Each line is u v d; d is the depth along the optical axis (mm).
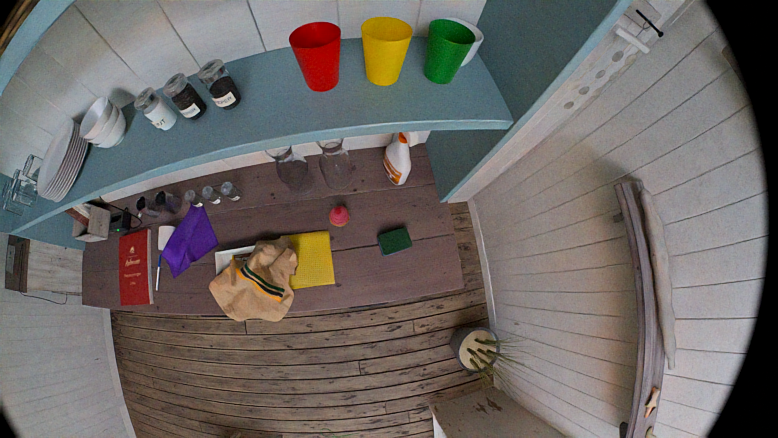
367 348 1463
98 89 273
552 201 854
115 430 913
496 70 334
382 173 776
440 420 1126
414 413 1332
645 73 286
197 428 1230
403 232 695
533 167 951
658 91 265
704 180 182
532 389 935
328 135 328
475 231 1640
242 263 650
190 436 1197
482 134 436
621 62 343
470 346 1240
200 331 1462
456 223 1679
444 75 317
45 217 300
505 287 1295
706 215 184
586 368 598
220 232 725
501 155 991
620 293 496
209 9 245
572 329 724
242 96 336
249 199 754
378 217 739
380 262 704
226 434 1240
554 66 209
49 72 153
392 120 320
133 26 203
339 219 683
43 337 621
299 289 683
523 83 280
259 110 327
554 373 791
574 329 712
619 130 451
